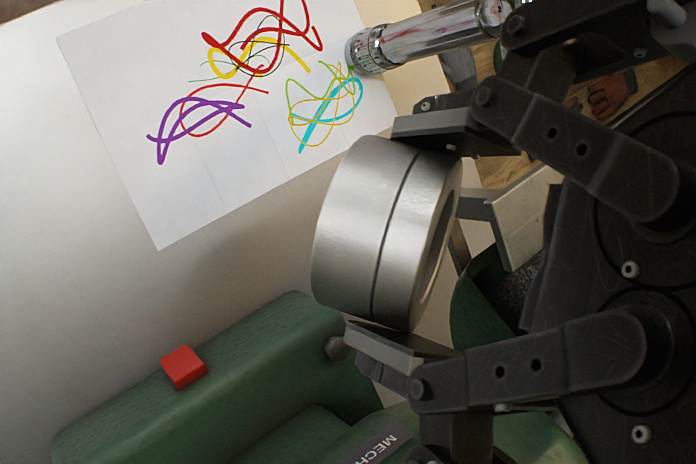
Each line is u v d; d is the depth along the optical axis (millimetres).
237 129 322
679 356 83
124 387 302
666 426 82
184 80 304
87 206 285
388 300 154
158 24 294
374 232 150
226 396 269
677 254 87
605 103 1494
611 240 99
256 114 327
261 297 340
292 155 341
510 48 132
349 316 372
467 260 333
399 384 149
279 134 336
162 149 302
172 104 302
